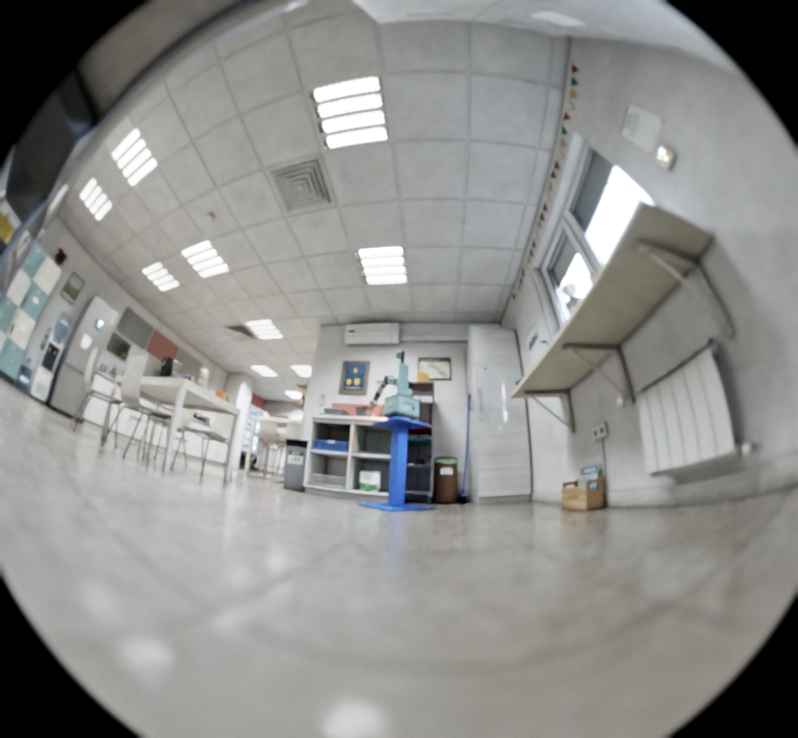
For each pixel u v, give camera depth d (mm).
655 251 534
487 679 121
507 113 1224
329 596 323
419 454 3146
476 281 3066
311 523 963
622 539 473
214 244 2424
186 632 109
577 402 1624
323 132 1462
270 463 7239
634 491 885
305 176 1816
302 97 1130
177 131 1027
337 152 1641
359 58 881
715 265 418
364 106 1292
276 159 1622
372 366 3715
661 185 565
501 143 1484
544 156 1498
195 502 761
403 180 1914
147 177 1309
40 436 299
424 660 166
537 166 1604
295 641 174
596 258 1390
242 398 6056
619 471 1058
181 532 401
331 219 2307
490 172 1756
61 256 1144
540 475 2171
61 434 572
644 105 385
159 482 853
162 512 473
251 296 3400
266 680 93
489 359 2940
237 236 2377
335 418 2819
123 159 955
